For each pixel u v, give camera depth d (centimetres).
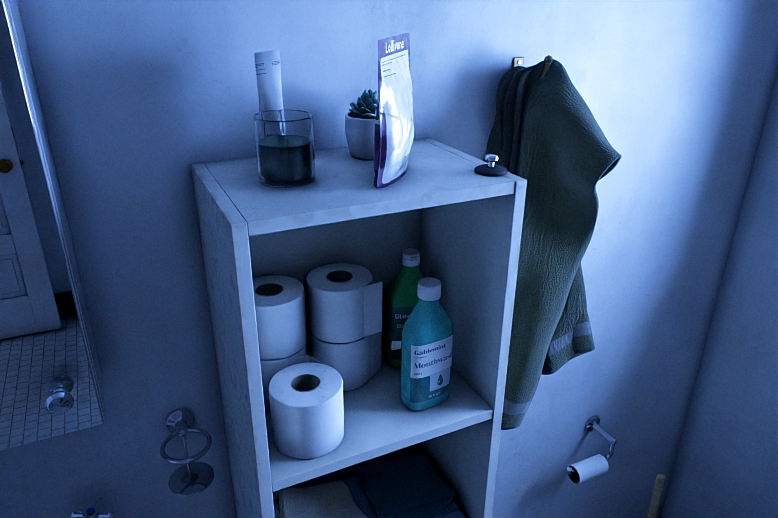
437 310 94.9
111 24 81.0
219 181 83.9
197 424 110.4
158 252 95.3
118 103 85.0
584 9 113.0
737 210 157.0
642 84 126.3
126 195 90.0
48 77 80.2
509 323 94.9
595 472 156.0
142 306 97.5
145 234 93.4
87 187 87.3
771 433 160.8
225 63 89.1
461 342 107.3
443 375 100.1
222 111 91.5
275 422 90.0
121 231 91.7
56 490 103.1
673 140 136.7
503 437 150.4
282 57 92.3
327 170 89.2
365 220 108.4
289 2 89.8
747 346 162.6
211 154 93.2
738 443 170.4
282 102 88.1
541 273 115.6
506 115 107.9
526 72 104.4
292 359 97.7
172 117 88.7
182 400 107.1
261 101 85.0
